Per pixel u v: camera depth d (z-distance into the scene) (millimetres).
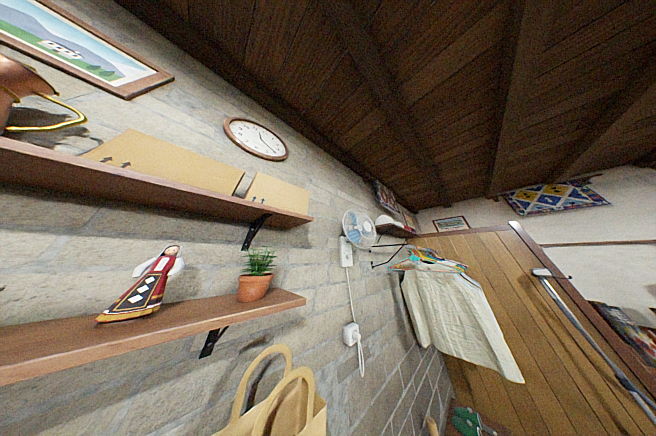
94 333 187
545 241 1609
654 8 547
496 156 1230
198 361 311
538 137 1126
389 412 598
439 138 1139
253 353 378
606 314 1114
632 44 638
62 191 281
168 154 296
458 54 671
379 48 653
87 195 299
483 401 953
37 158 188
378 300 861
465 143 1191
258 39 627
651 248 1212
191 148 476
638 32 604
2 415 187
